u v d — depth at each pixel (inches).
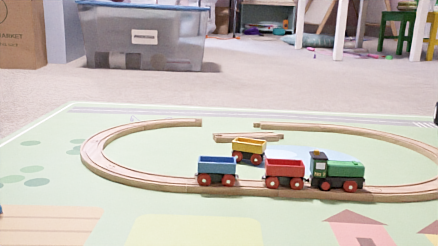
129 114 46.73
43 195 26.61
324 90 67.72
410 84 76.64
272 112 50.49
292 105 55.97
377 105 58.09
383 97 63.84
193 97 58.32
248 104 55.46
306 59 110.91
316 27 230.71
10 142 36.10
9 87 59.27
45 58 80.01
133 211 24.90
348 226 24.30
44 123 41.96
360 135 42.16
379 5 196.65
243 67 90.84
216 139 37.95
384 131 44.33
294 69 90.93
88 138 36.30
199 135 40.13
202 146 36.98
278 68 91.52
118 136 38.34
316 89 68.33
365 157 36.05
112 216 24.25
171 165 32.26
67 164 31.71
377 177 31.78
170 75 76.06
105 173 29.31
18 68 74.41
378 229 24.18
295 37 149.76
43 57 78.75
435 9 122.48
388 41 194.23
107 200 26.18
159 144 37.03
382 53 134.84
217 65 92.26
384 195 27.56
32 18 72.88
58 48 82.92
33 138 37.34
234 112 49.69
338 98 61.80
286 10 226.86
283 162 28.50
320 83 74.26
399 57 123.89
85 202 25.83
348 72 89.37
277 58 110.68
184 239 22.14
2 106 48.88
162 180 28.18
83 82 65.54
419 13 110.83
